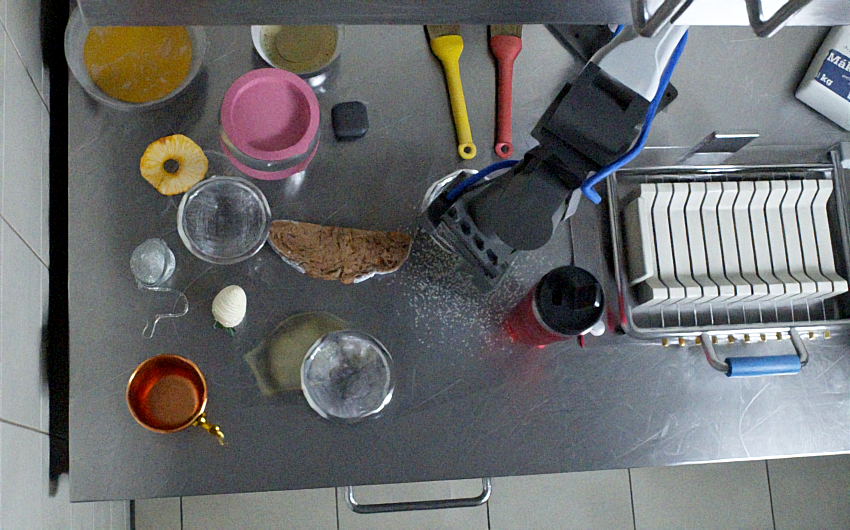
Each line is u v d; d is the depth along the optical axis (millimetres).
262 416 1291
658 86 1006
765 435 1369
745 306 1395
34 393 1192
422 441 1311
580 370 1355
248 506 2110
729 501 2239
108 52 1330
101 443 1260
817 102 1450
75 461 1252
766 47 1485
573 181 940
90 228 1310
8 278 1082
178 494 1260
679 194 1363
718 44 1476
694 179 1423
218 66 1374
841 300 1415
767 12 836
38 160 1265
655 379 1365
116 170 1329
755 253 1383
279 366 1306
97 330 1286
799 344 1347
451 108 1404
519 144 1407
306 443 1292
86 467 1253
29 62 1228
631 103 950
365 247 1338
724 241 1380
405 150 1384
